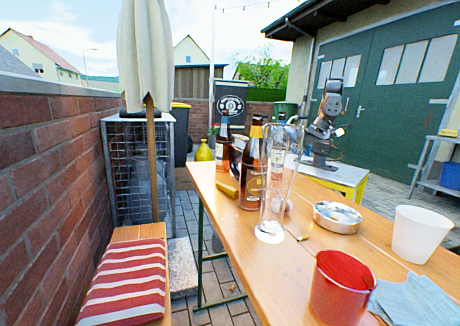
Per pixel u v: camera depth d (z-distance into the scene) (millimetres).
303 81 4913
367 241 447
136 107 902
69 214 722
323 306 296
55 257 612
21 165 482
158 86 892
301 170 1005
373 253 409
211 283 1212
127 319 519
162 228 938
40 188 552
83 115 910
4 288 414
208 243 1555
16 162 465
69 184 732
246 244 420
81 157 857
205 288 1177
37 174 540
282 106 4932
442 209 2275
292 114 4998
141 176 1448
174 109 2503
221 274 1280
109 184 1263
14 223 448
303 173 987
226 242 429
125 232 896
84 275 830
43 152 578
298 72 5066
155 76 886
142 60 814
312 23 4091
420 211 414
